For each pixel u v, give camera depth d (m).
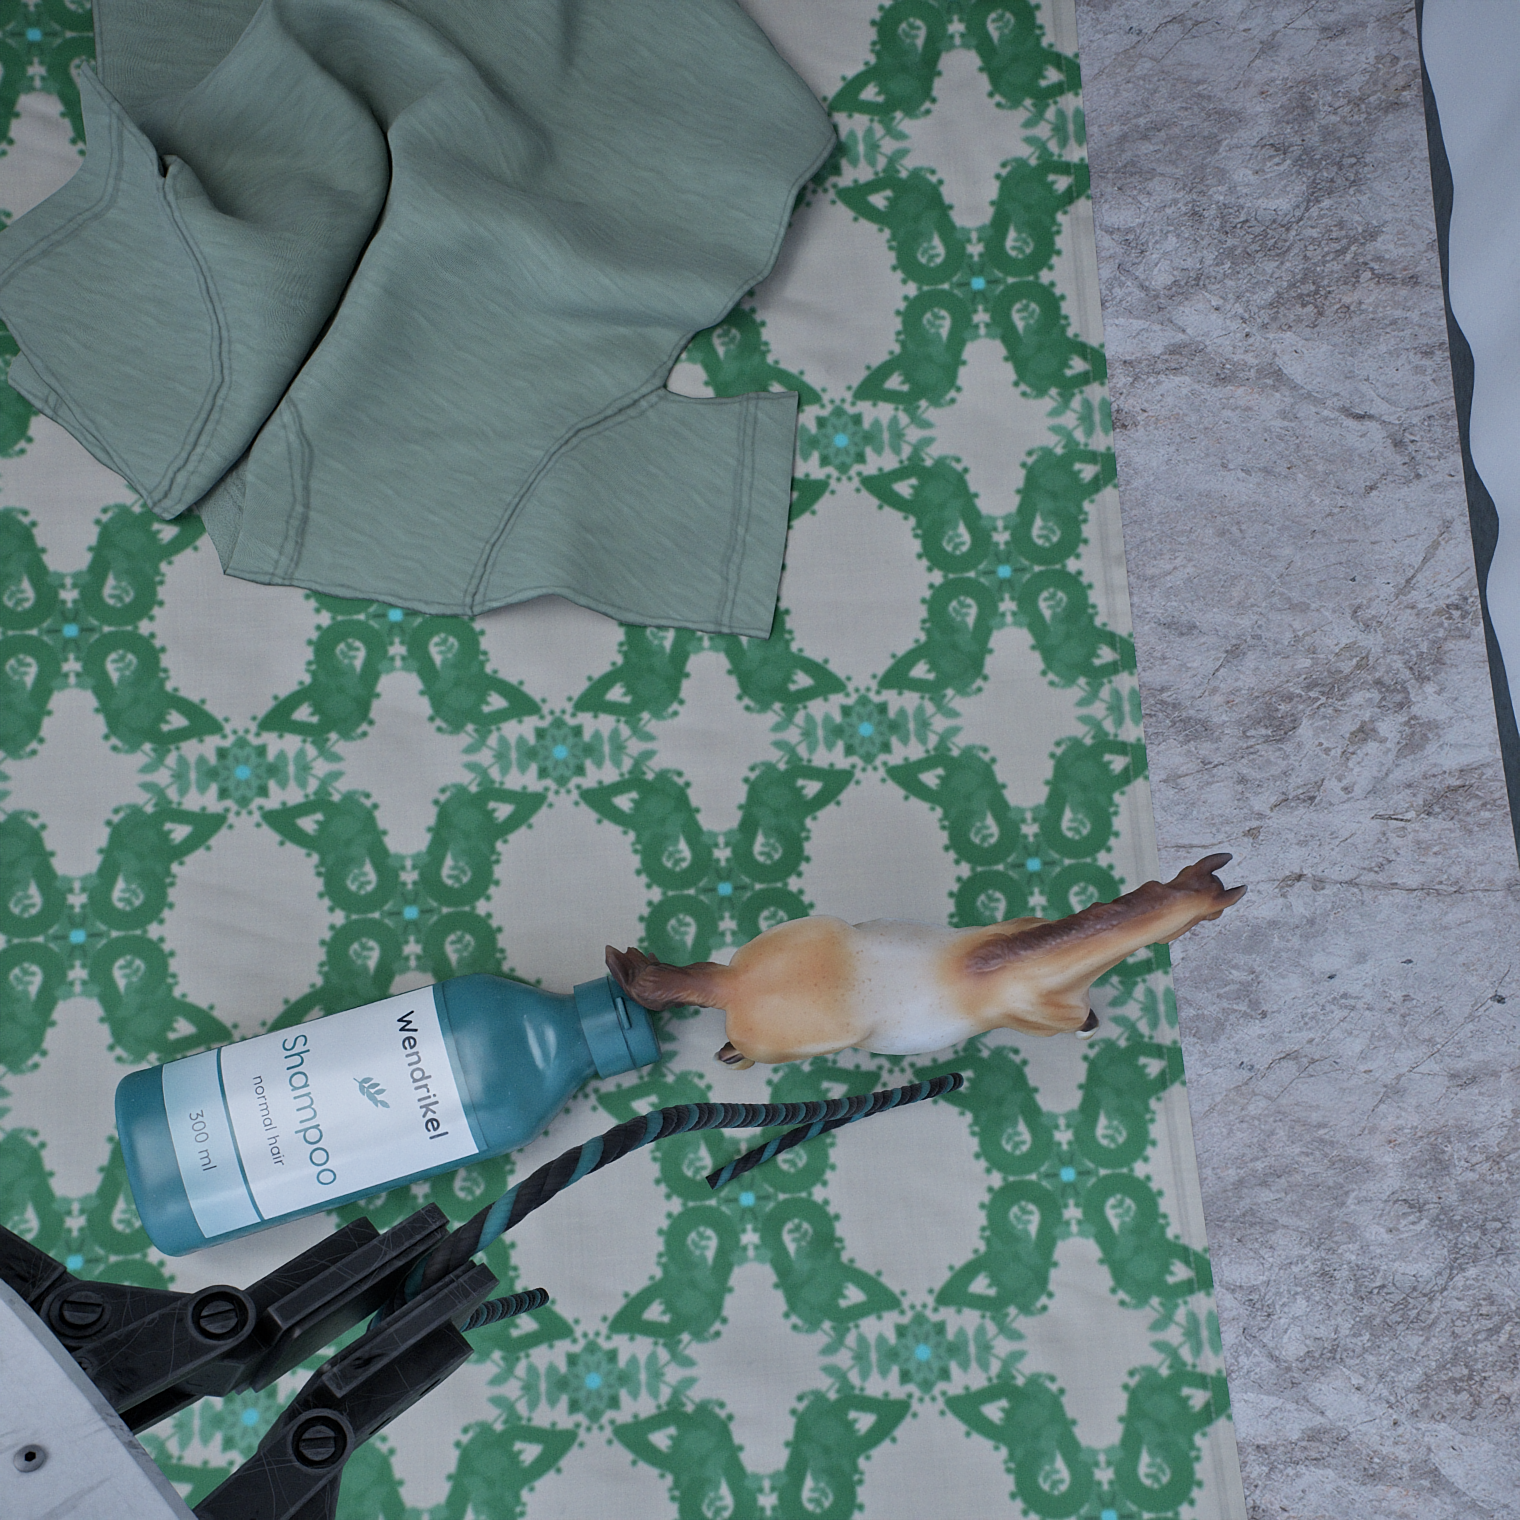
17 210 0.735
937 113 0.742
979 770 0.691
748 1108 0.412
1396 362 0.721
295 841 0.687
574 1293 0.653
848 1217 0.658
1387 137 0.739
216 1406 0.647
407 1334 0.300
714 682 0.698
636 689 0.698
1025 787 0.689
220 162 0.722
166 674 0.699
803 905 0.681
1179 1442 0.643
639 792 0.690
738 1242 0.656
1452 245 0.726
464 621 0.703
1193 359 0.723
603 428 0.708
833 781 0.690
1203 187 0.736
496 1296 0.653
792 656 0.700
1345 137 0.739
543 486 0.697
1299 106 0.742
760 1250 0.656
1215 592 0.704
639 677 0.699
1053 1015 0.563
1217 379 0.721
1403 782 0.689
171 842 0.687
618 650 0.701
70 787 0.691
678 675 0.699
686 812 0.688
